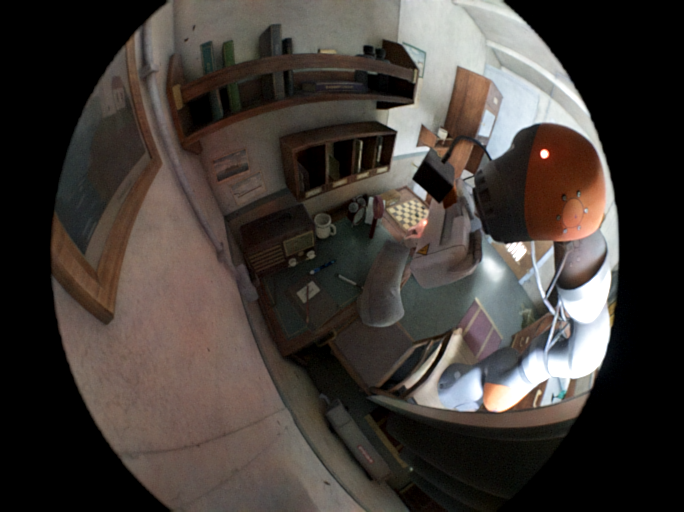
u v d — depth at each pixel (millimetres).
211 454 59
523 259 1493
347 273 817
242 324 366
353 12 274
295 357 804
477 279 1666
